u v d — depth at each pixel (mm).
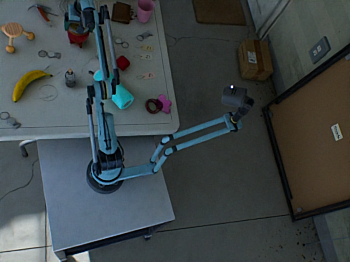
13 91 1295
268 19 2675
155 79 1493
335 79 1975
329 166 1996
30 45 1393
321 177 2046
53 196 1314
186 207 2070
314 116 2106
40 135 1259
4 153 1907
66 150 1399
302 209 2174
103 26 1531
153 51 1551
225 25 2776
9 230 1761
